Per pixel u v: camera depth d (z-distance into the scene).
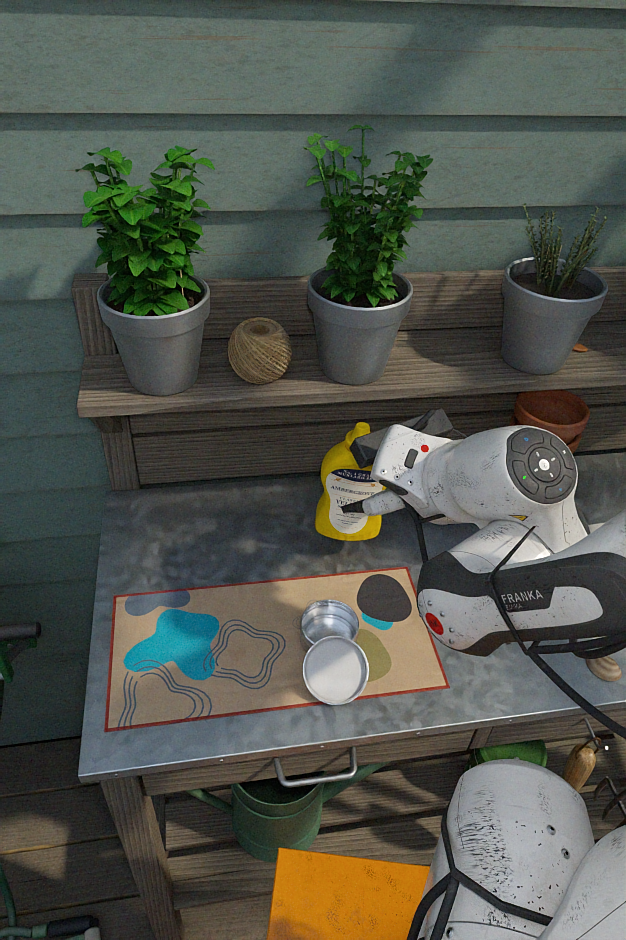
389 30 0.801
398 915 0.740
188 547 1.030
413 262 0.996
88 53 0.765
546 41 0.835
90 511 1.214
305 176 0.890
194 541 1.039
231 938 1.378
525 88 0.862
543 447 0.601
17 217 0.872
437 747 0.916
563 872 0.426
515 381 0.944
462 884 0.432
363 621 0.938
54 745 1.666
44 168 0.834
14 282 0.918
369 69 0.821
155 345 0.812
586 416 1.018
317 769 0.901
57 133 0.815
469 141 0.899
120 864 1.473
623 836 0.355
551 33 0.831
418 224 0.964
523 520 0.622
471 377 0.945
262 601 0.957
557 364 0.948
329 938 0.721
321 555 1.029
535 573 0.506
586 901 0.342
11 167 0.828
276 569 1.004
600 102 0.887
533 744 1.262
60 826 1.525
